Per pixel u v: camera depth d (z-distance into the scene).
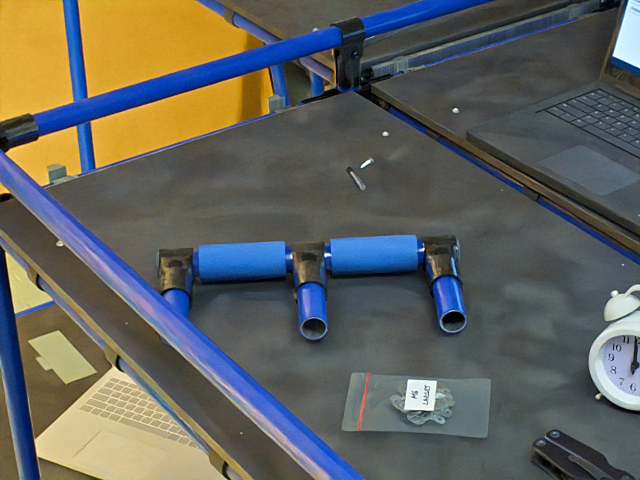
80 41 2.813
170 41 3.667
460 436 1.428
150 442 2.603
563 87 2.039
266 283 1.656
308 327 1.567
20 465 2.031
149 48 3.642
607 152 1.850
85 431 2.632
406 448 1.416
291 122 1.972
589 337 1.556
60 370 2.808
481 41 2.205
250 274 1.641
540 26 2.257
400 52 2.147
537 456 1.392
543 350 1.540
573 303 1.609
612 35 1.998
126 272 1.531
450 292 1.569
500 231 1.734
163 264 1.625
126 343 1.568
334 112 1.992
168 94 1.909
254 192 1.822
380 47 2.159
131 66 3.625
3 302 1.900
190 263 1.628
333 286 1.648
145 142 3.676
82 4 3.536
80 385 2.773
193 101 3.724
